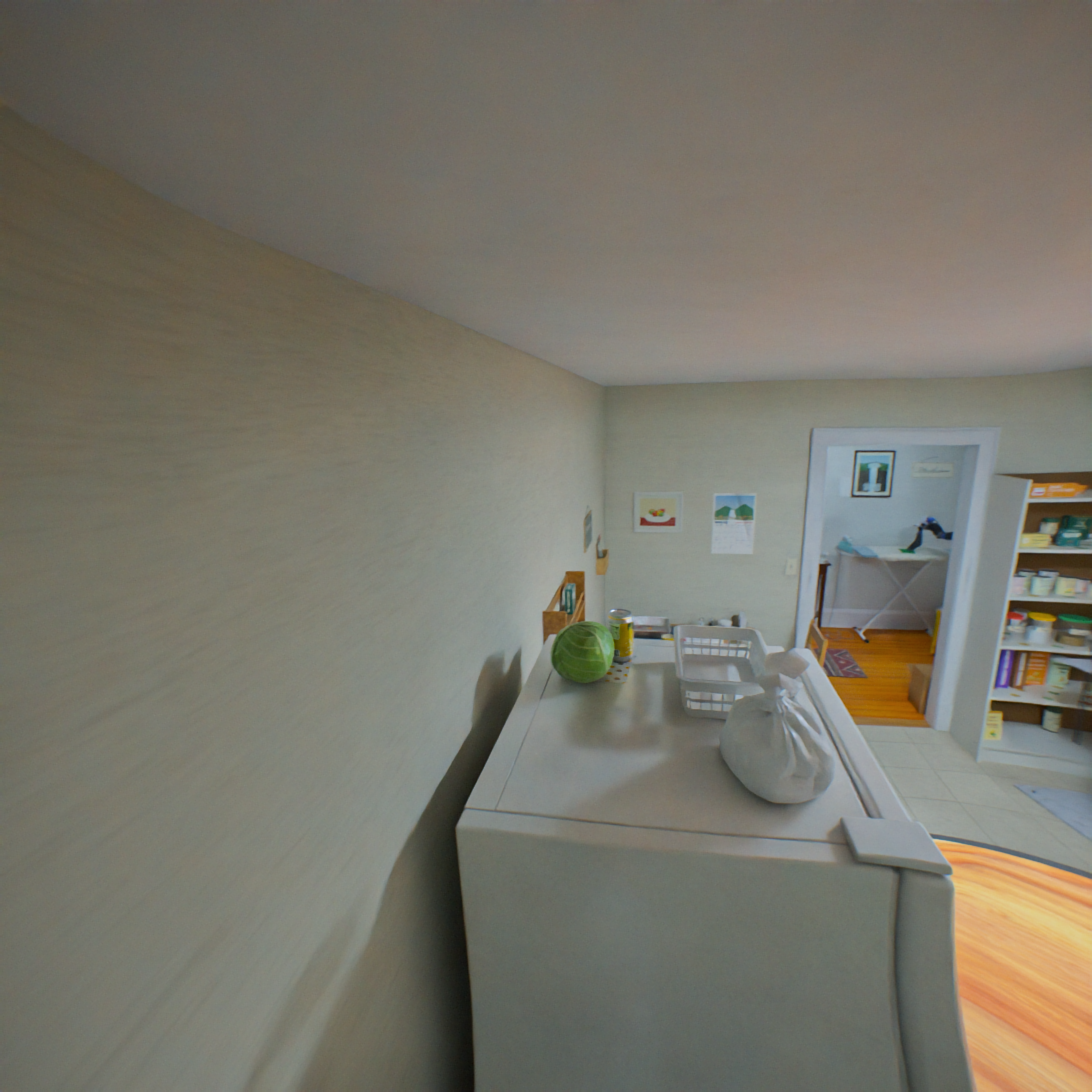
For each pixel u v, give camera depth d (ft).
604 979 2.841
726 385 12.134
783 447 12.219
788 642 13.209
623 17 0.792
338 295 2.148
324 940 2.111
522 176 1.296
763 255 2.022
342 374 2.193
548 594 6.455
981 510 11.711
